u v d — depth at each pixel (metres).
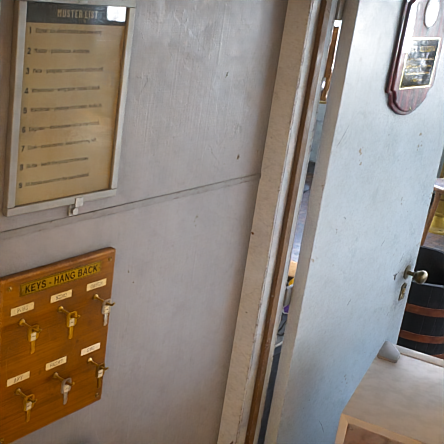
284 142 1.797
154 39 1.422
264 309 1.955
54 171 1.319
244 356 1.991
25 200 1.288
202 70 1.560
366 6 1.804
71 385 1.436
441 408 1.902
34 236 1.337
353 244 2.165
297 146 1.825
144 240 1.582
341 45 1.819
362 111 1.955
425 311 3.830
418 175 2.393
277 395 2.129
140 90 1.435
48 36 1.221
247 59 1.670
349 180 2.018
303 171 1.894
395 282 2.524
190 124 1.584
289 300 2.045
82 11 1.260
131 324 1.635
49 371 1.448
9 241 1.296
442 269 4.285
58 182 1.335
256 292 1.929
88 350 1.519
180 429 1.929
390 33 1.944
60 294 1.407
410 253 2.551
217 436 2.096
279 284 1.947
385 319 2.557
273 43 1.729
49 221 1.352
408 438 1.763
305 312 2.055
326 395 2.353
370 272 2.328
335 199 1.988
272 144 1.819
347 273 2.194
